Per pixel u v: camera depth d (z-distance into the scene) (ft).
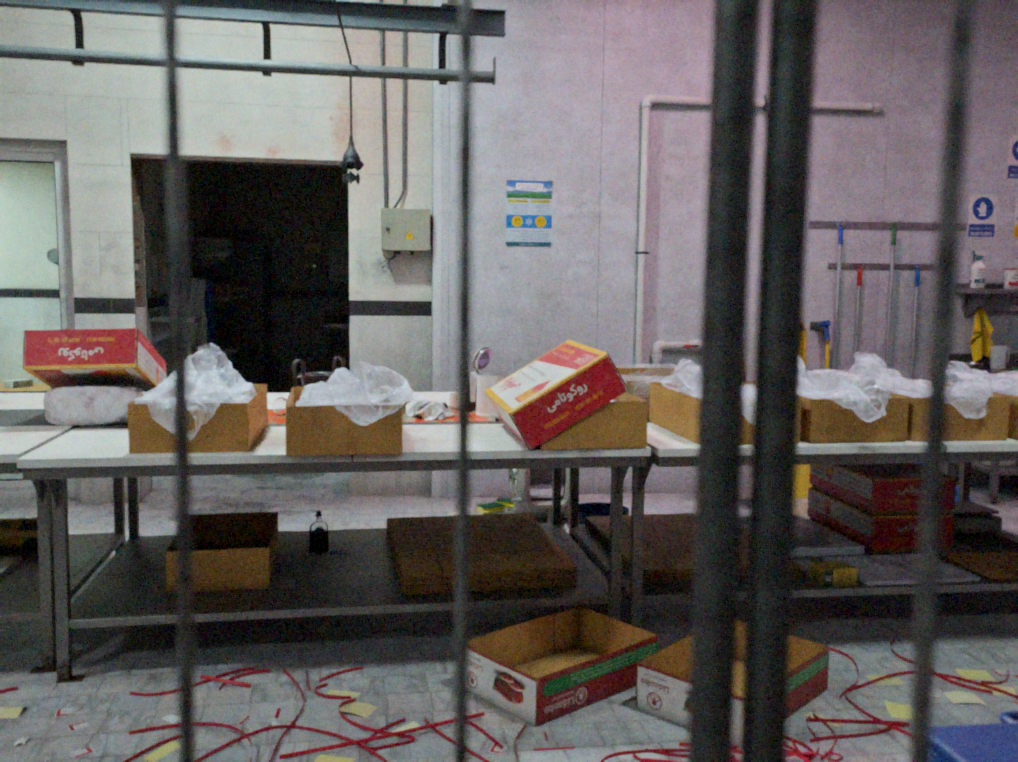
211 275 33.276
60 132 18.906
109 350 11.867
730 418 1.278
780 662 1.330
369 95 19.735
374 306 20.198
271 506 19.596
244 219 37.553
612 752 9.528
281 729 9.943
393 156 19.939
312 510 19.287
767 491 1.306
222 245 30.014
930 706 0.985
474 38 19.627
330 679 11.175
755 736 1.343
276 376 38.370
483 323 20.272
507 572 12.172
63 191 19.444
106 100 18.973
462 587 1.269
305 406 10.078
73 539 14.404
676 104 20.425
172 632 12.623
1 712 10.275
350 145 16.021
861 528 14.390
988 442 11.561
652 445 11.071
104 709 10.395
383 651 12.021
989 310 22.033
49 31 18.692
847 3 20.777
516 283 20.293
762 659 1.330
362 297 20.141
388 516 18.856
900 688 11.164
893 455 11.359
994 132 21.619
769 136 1.271
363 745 9.522
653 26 20.174
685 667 11.227
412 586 11.959
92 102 18.938
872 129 21.168
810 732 9.935
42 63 18.731
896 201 21.434
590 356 10.905
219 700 10.613
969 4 0.910
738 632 11.794
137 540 14.366
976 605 14.105
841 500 15.042
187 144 19.288
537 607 13.692
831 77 20.897
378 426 10.235
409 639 12.427
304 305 38.249
